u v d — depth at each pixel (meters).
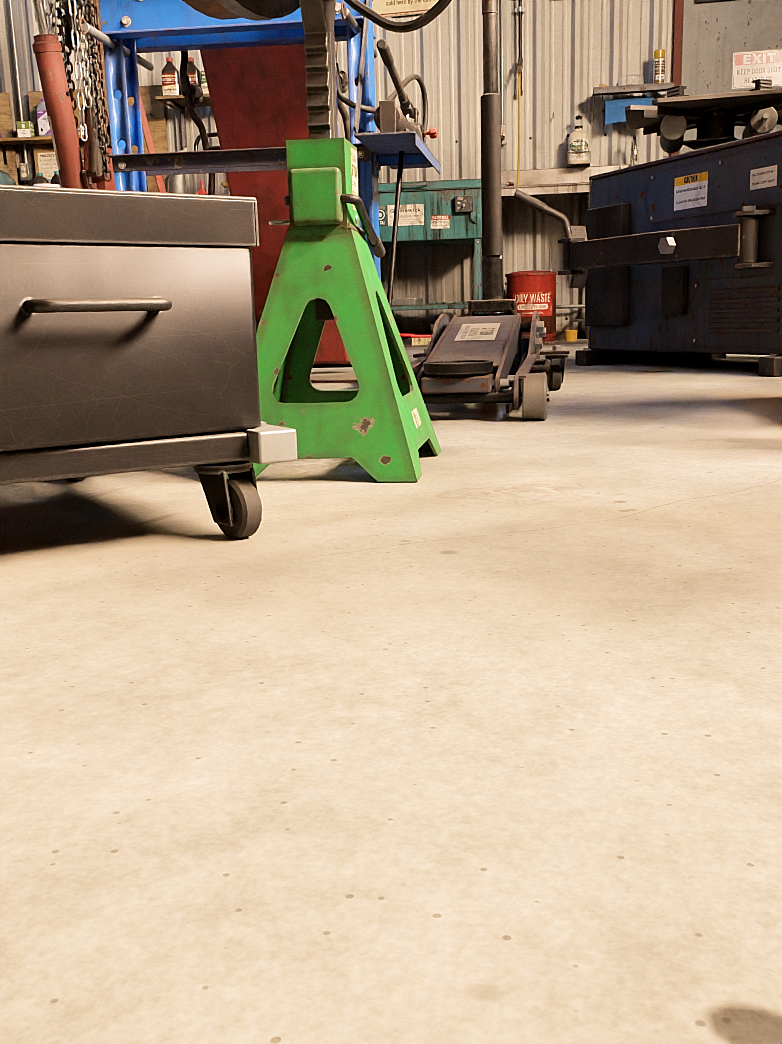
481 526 0.960
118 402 0.852
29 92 7.046
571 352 4.734
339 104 3.098
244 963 0.321
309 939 0.332
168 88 6.705
